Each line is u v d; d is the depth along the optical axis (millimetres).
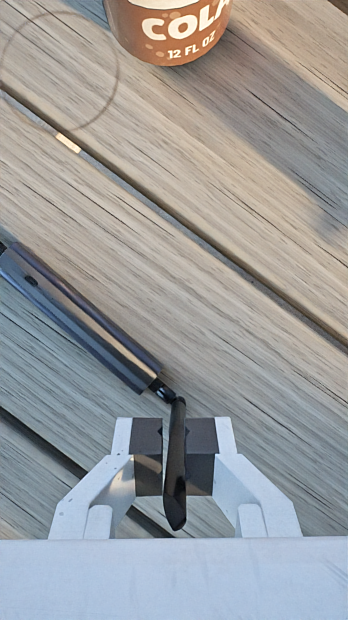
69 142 599
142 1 165
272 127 219
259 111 219
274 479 224
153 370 211
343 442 223
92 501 100
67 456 244
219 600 73
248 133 220
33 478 228
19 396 227
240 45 219
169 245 222
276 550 82
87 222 223
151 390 215
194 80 220
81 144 238
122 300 224
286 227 220
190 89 220
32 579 76
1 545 83
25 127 223
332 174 219
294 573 77
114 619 70
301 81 218
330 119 218
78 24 221
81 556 80
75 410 226
